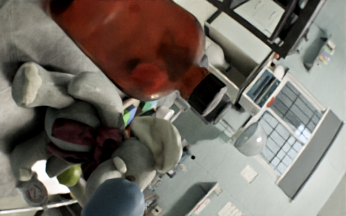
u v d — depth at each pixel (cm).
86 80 30.4
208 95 18.1
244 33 255.1
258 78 250.2
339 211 207.1
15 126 31.7
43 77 26.5
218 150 294.5
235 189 281.8
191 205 286.4
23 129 33.8
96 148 34.8
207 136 299.9
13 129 31.6
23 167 33.2
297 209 262.4
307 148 273.8
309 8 80.9
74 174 50.0
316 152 269.9
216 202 282.4
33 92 24.6
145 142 37.0
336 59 289.1
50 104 30.1
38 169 45.1
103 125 36.1
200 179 291.1
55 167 38.5
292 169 272.4
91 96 31.6
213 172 290.2
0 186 36.4
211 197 284.6
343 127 270.3
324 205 252.3
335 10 244.8
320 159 264.9
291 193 266.1
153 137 38.3
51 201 278.8
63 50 30.5
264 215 268.9
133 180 34.8
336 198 234.7
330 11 255.0
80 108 33.9
